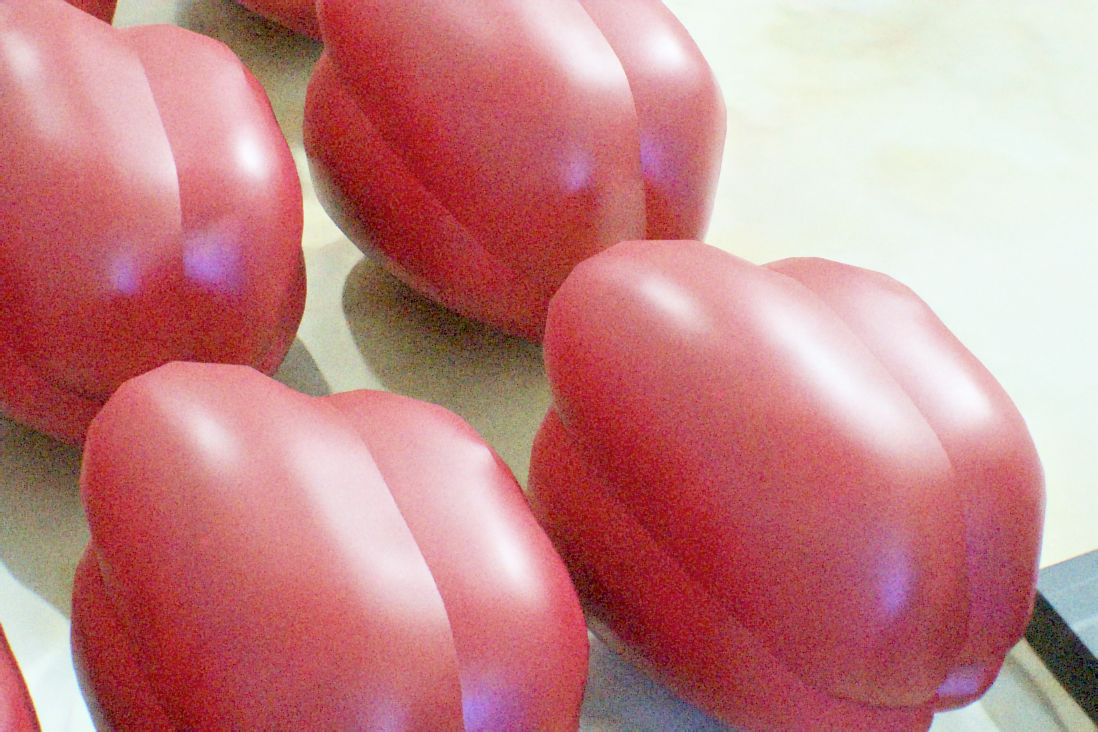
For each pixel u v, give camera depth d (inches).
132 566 14.85
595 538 16.24
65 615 17.76
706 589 15.68
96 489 15.24
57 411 17.90
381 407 15.75
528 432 19.44
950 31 24.07
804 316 16.17
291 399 15.46
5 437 19.26
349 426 15.53
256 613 14.25
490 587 14.69
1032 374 20.07
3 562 18.17
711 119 19.30
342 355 20.13
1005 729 17.05
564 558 16.55
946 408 15.96
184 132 18.17
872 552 15.21
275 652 14.14
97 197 17.52
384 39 19.18
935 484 15.53
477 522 15.02
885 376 16.05
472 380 19.91
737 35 23.93
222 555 14.45
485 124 18.62
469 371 20.00
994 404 16.14
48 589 17.97
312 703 14.05
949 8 24.40
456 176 18.76
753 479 15.40
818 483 15.30
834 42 23.87
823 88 23.25
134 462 15.03
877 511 15.25
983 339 20.41
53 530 18.46
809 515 15.25
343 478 14.98
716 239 21.41
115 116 18.01
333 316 20.51
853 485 15.28
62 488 18.82
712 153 19.35
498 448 19.29
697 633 15.72
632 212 18.99
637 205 19.01
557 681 14.72
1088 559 17.71
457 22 18.94
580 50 18.95
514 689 14.51
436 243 18.98
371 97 19.38
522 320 19.16
